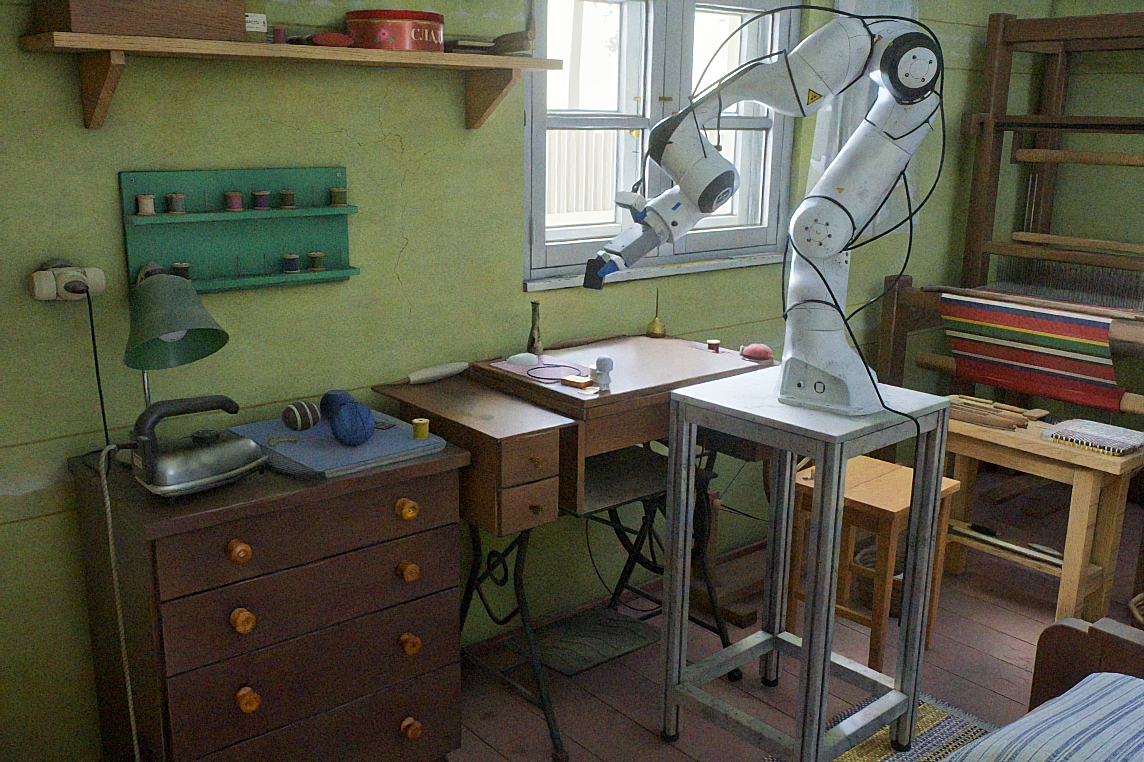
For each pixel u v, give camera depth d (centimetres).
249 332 210.8
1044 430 281.7
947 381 385.0
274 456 189.5
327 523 183.7
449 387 228.0
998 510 370.0
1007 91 350.5
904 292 330.4
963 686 255.2
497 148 239.8
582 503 211.2
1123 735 111.7
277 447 193.6
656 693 250.0
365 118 217.6
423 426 198.6
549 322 259.7
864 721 213.7
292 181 208.9
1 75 174.5
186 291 175.7
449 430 206.7
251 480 181.6
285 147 208.0
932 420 207.2
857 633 280.4
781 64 187.4
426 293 235.4
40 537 193.0
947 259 368.8
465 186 236.4
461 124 232.5
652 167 275.4
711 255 296.3
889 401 207.5
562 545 277.6
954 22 343.4
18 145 178.1
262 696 182.3
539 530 271.3
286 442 196.6
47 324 186.6
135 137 189.8
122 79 186.5
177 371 203.1
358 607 191.3
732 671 254.8
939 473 213.0
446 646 206.2
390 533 192.5
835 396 200.6
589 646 246.3
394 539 194.0
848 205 193.0
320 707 190.3
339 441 197.7
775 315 314.8
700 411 207.6
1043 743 112.9
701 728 236.1
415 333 235.7
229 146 200.9
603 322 271.2
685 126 193.8
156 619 169.4
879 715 216.1
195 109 195.5
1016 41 339.4
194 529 168.4
